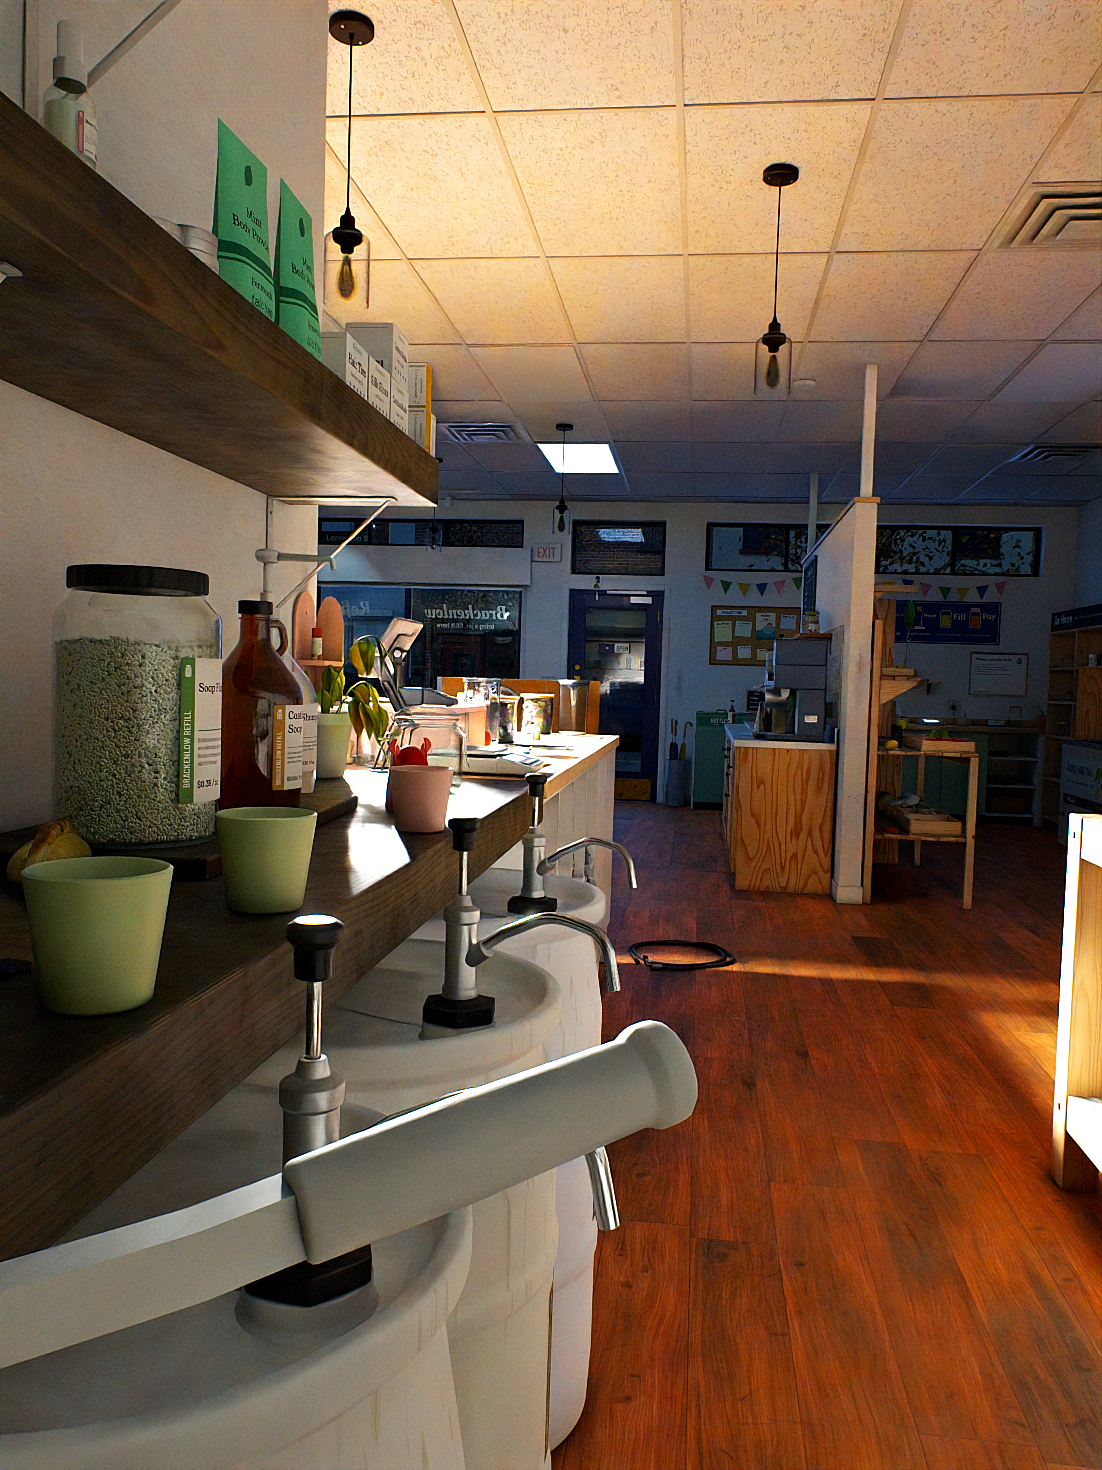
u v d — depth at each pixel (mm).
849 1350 2077
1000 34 3094
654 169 3973
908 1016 4217
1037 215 4203
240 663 1446
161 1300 272
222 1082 753
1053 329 5586
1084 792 8212
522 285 5186
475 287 5232
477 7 3044
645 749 11396
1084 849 2711
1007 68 3261
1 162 831
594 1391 1934
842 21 3060
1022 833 9851
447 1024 1178
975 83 3347
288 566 2271
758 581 11178
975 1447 1821
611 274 5017
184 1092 696
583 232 4552
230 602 1999
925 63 3248
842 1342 2102
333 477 1920
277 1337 653
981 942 5504
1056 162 3830
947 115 3540
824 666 6612
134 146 1615
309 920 679
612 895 6418
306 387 1472
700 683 11296
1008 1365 2046
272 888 942
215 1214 283
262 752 1435
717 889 6707
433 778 1449
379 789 2001
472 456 9248
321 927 668
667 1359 2032
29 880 648
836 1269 2365
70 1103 568
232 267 1357
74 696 1120
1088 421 7431
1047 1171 2884
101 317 1076
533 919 1157
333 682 2263
